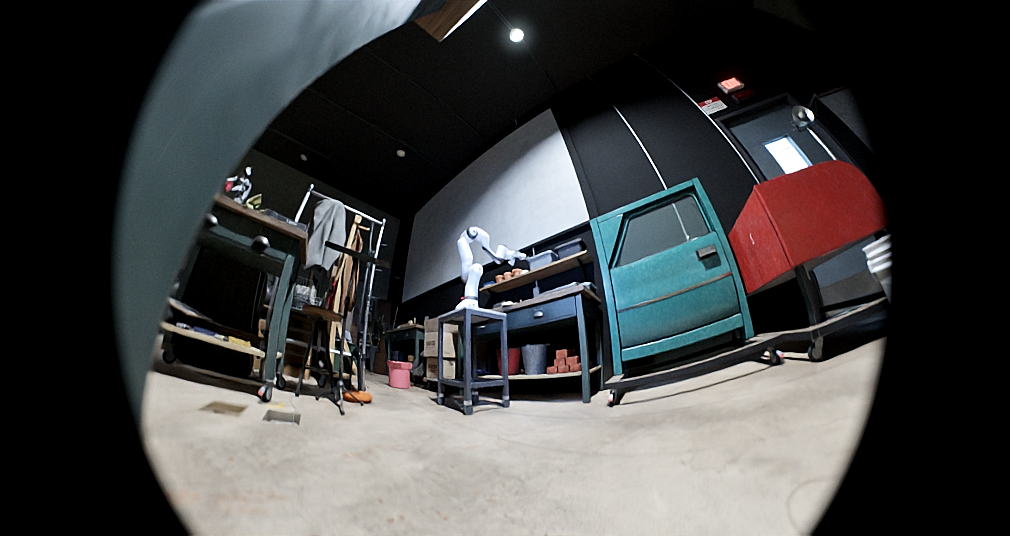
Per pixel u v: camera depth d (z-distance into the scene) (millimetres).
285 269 694
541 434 767
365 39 70
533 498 312
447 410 1285
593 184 2298
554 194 2633
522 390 2236
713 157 1252
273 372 526
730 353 589
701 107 1330
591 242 2165
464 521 236
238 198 547
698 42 1250
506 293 2790
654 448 380
